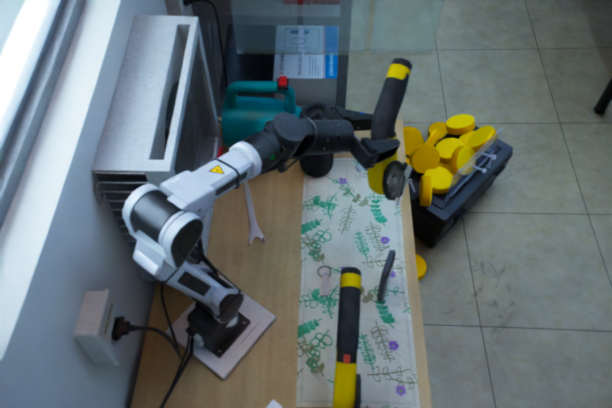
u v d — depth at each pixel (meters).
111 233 1.003
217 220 1.327
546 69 2.707
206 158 1.236
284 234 1.306
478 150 2.081
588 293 2.068
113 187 0.997
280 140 0.943
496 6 2.964
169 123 1.341
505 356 1.936
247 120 1.349
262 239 1.290
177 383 1.117
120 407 1.078
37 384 0.762
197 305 1.073
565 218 2.245
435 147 2.151
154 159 0.955
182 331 1.162
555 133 2.488
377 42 2.818
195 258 1.054
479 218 2.242
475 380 1.890
